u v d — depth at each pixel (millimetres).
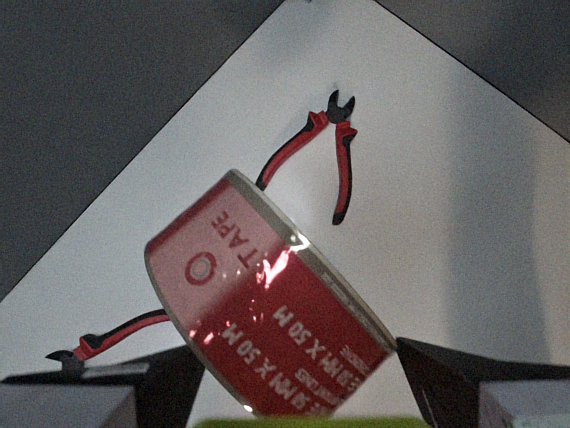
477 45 362
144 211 366
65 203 332
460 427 77
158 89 332
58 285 353
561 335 344
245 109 385
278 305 101
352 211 366
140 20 259
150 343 343
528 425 58
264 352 100
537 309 348
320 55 397
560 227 363
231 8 339
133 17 252
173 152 377
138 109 328
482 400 68
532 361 340
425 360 99
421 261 357
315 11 407
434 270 355
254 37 401
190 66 349
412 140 379
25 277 354
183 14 291
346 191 351
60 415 60
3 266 318
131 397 69
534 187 370
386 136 380
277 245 105
